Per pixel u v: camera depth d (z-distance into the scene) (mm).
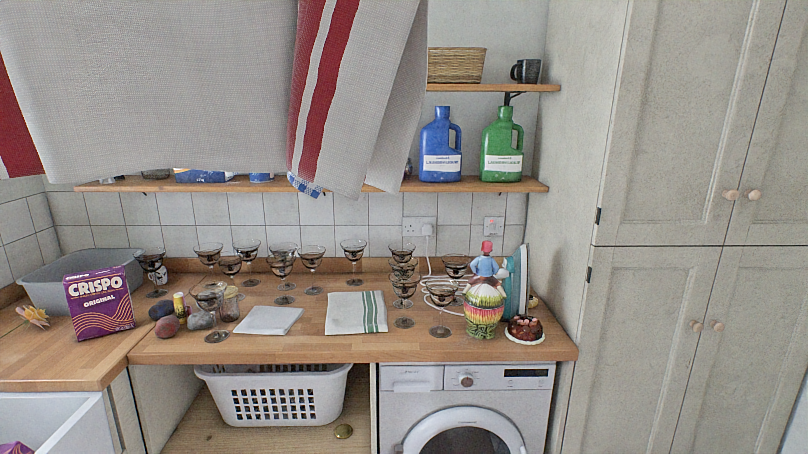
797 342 1351
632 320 1321
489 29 1610
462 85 1444
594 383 1392
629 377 1388
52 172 238
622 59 1081
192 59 253
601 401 1415
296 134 242
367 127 230
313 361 1305
